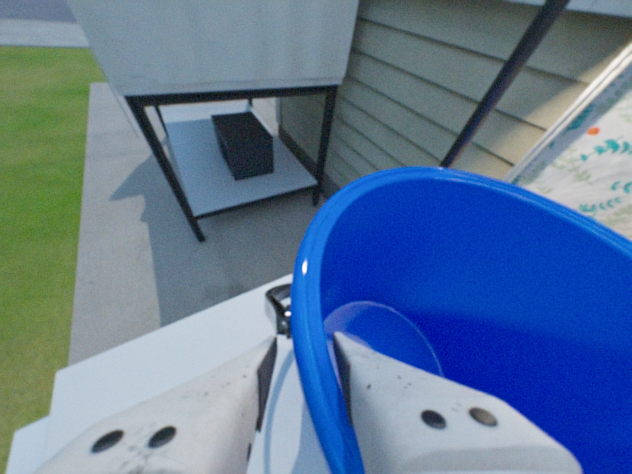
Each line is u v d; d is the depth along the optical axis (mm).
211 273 1268
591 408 170
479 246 239
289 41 843
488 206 211
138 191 1632
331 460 74
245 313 361
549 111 595
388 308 385
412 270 307
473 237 237
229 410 50
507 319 242
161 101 802
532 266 212
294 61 904
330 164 1602
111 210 1489
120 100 2544
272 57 863
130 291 1153
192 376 299
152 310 1104
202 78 794
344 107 1274
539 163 572
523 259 216
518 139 669
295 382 307
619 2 439
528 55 211
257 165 1441
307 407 85
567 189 544
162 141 2096
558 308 201
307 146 1802
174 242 1378
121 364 300
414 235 260
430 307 330
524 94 626
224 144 1323
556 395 193
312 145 1716
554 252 195
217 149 1668
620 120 451
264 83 916
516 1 550
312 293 113
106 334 1016
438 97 823
